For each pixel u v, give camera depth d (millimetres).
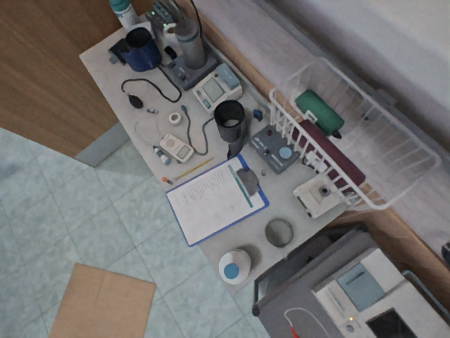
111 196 1861
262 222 818
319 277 727
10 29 989
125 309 1604
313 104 479
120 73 1091
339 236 1172
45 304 1694
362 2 130
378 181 621
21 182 2011
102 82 1091
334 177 442
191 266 1631
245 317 1498
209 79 946
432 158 391
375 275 655
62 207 1892
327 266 733
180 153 904
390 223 682
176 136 958
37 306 1698
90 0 1089
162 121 987
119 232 1769
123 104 1039
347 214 914
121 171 1910
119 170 1915
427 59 120
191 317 1540
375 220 749
